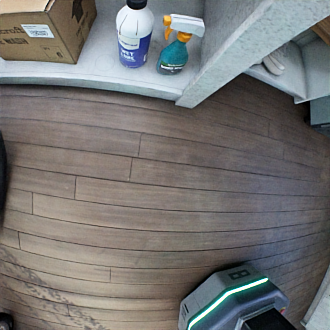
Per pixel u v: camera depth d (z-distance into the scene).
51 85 0.501
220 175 0.650
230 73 0.319
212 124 0.632
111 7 0.434
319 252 0.883
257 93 0.675
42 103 0.498
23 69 0.388
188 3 0.489
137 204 0.588
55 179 0.523
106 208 0.566
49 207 0.521
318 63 0.551
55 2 0.210
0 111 0.458
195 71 0.506
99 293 0.569
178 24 0.269
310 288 0.918
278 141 0.711
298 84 0.630
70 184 0.536
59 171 0.526
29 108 0.487
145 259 0.603
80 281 0.552
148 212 0.597
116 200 0.572
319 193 0.819
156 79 0.482
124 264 0.587
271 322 0.377
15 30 0.237
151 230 0.603
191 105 0.575
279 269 0.777
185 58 0.401
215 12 0.395
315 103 0.653
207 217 0.647
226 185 0.658
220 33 0.362
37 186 0.509
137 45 0.342
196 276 0.655
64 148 0.527
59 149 0.522
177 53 0.373
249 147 0.674
